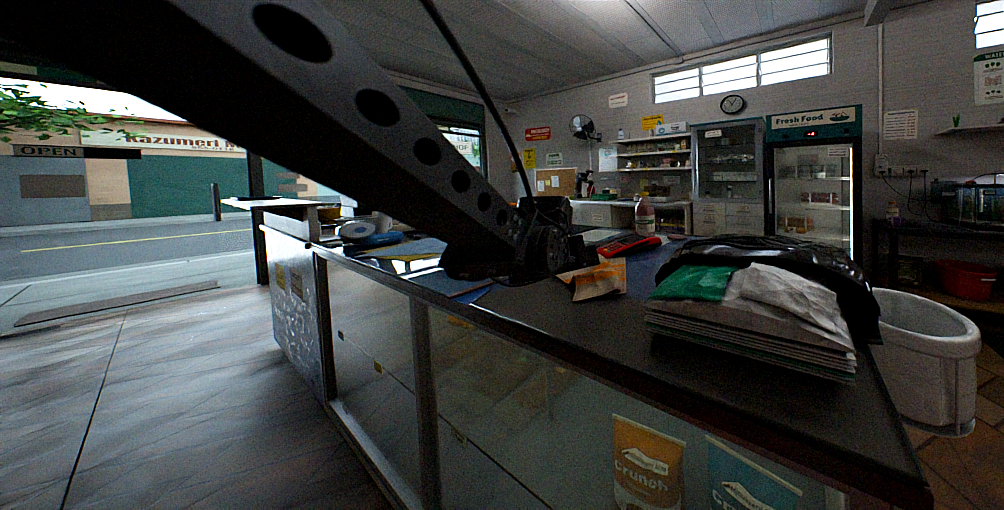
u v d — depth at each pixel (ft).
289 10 0.200
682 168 7.899
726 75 8.149
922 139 5.947
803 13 6.444
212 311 5.650
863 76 6.393
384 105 0.308
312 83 0.212
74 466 2.540
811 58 7.074
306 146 0.249
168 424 2.974
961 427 1.387
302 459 2.571
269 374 3.736
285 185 7.447
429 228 0.444
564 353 1.000
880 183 6.332
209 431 2.881
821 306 0.876
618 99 9.812
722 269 1.191
